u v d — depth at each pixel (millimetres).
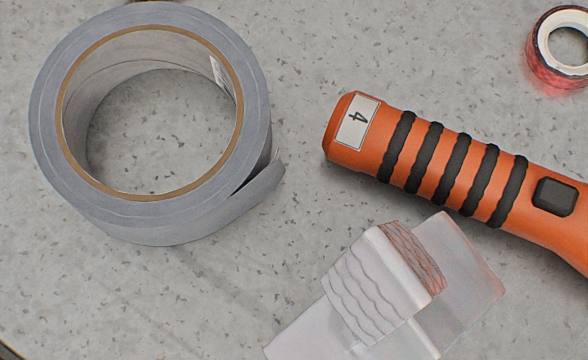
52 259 389
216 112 409
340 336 285
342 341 285
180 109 409
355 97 374
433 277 258
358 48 419
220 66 375
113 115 408
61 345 378
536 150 405
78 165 354
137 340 379
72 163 355
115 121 407
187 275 387
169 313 382
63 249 390
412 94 412
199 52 383
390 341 275
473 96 412
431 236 311
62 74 366
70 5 424
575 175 402
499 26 423
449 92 413
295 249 391
